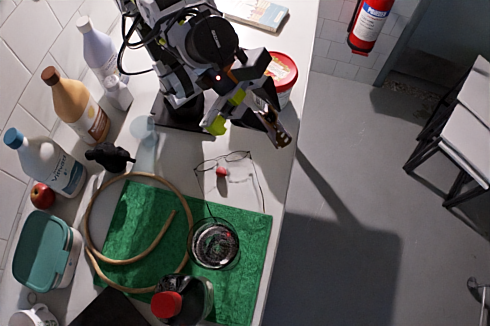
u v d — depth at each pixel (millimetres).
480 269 1411
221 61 340
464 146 1218
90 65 620
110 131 699
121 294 532
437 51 1648
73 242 549
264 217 624
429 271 1417
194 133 701
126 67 779
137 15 409
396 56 1582
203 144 690
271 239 610
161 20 327
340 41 1613
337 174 1630
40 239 507
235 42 342
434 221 1529
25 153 453
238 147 690
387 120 1780
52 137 692
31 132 608
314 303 1361
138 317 517
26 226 515
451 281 1391
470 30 1412
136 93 744
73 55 700
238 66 379
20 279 469
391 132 1746
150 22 366
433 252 1459
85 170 644
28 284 467
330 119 1767
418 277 1406
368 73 1791
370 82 1862
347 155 1677
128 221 610
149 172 660
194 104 655
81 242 585
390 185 1611
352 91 1856
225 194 645
